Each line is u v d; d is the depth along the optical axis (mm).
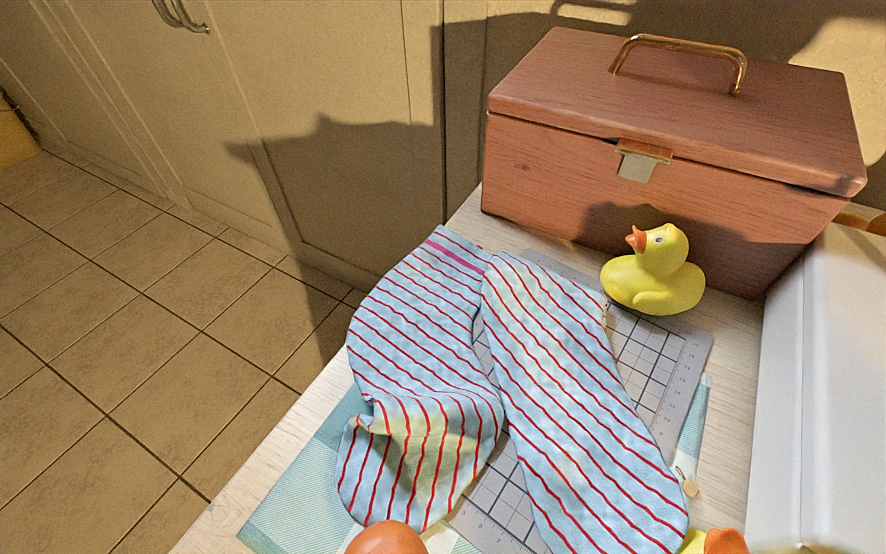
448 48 592
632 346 330
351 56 690
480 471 267
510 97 340
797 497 209
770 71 363
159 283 1366
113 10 956
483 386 301
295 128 904
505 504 258
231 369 1153
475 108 636
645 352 326
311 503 262
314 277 1372
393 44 633
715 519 253
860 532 182
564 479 258
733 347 331
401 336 335
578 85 351
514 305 343
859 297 266
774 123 306
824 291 270
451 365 316
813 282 281
